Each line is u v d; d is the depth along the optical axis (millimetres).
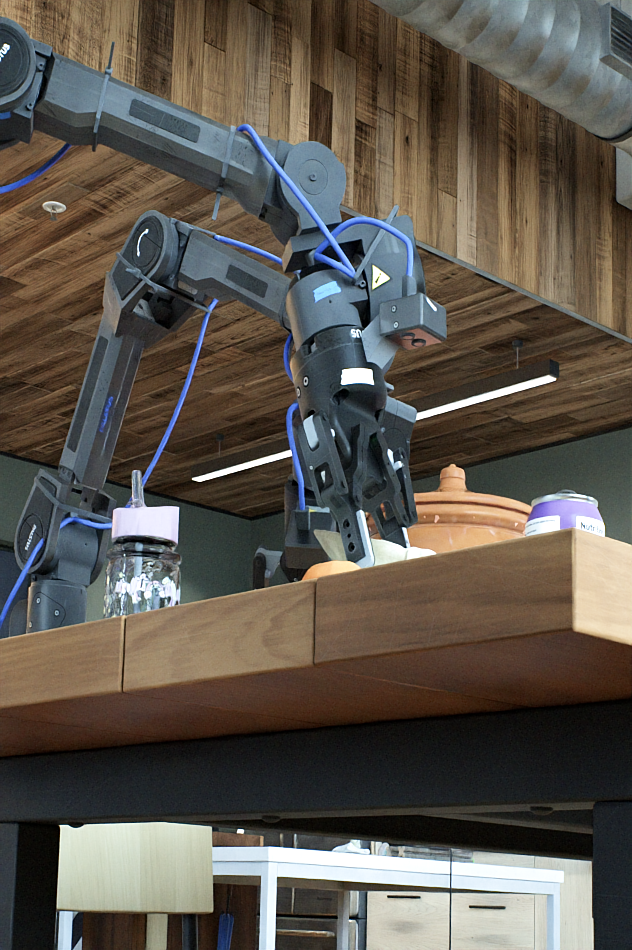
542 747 1011
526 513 1771
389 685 954
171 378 7236
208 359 6967
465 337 6580
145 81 4898
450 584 823
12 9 4582
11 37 1292
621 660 833
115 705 1098
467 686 945
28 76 1292
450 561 825
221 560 9485
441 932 7280
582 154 6461
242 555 9604
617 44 4949
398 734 1109
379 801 1114
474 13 4567
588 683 914
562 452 7898
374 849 7714
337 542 1277
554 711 1007
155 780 1313
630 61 4994
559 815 1205
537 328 6439
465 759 1059
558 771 998
